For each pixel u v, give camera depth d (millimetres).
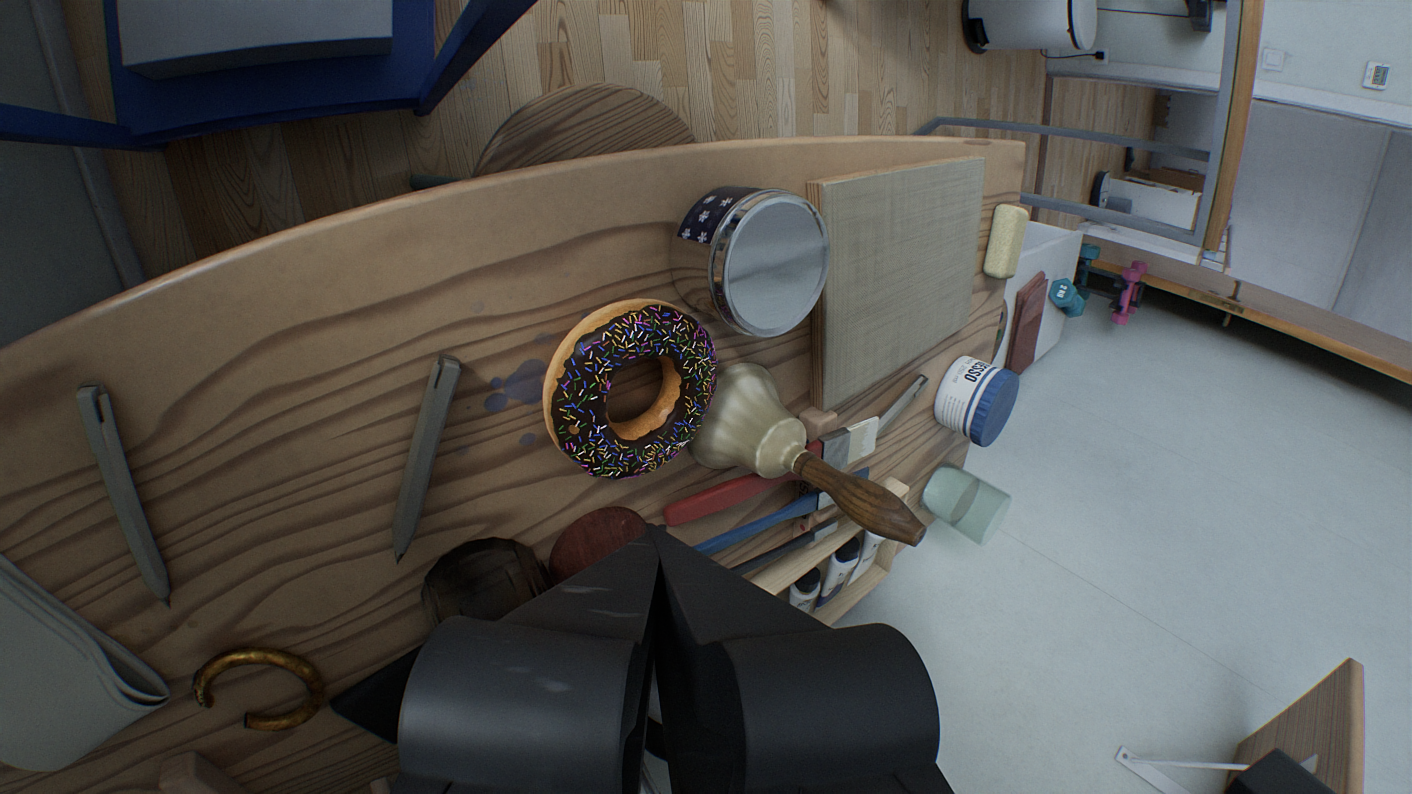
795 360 369
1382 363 732
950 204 389
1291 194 3013
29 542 105
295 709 219
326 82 486
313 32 391
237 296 147
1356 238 2568
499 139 418
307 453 188
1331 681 247
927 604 637
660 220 256
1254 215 3428
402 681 251
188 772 163
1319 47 885
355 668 238
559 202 219
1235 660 438
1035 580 640
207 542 165
